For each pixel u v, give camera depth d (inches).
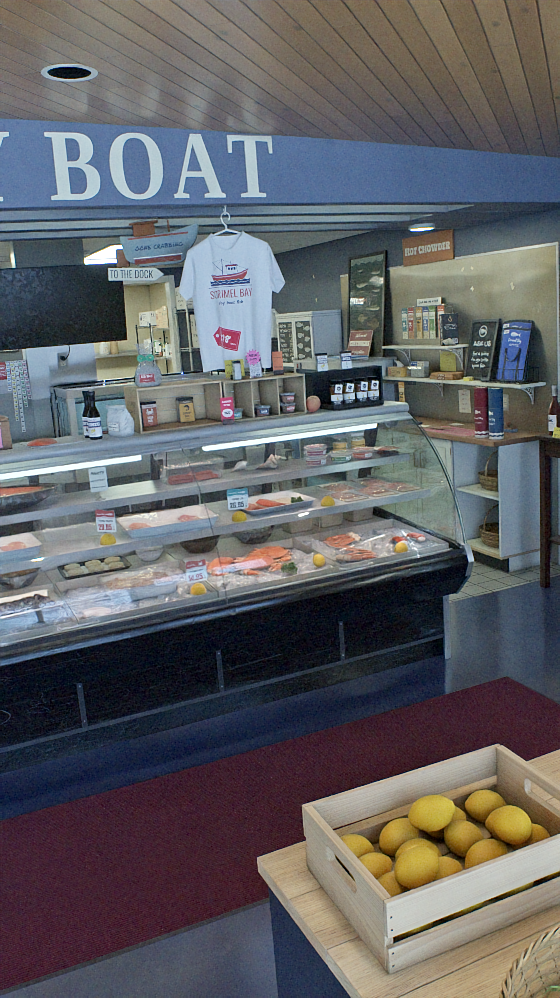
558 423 197.05
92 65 113.59
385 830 55.25
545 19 101.53
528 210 204.37
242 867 108.47
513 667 163.38
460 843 53.65
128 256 172.44
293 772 130.87
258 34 104.38
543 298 214.66
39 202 142.99
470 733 138.75
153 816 121.46
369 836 56.62
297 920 51.41
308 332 310.00
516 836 51.17
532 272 216.77
